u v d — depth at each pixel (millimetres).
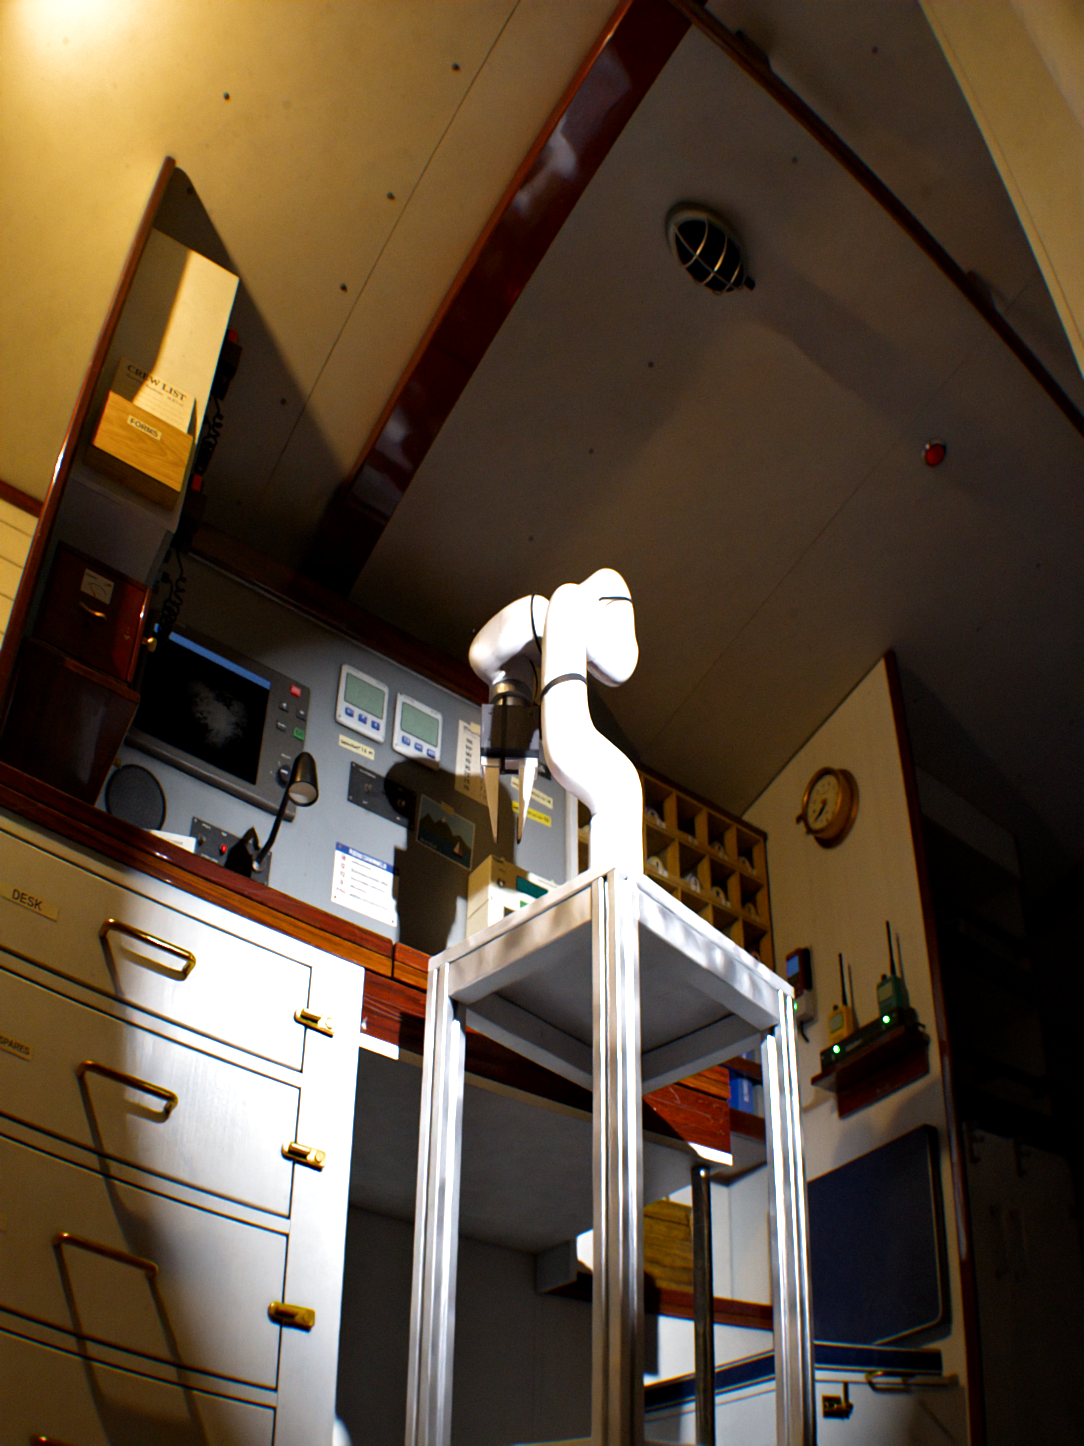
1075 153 1323
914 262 2126
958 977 2971
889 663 2809
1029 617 2776
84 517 1687
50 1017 1235
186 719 2070
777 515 2555
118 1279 1157
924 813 3048
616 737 2976
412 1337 1240
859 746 2839
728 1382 1906
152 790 1989
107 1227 1175
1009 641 2831
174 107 1889
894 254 2117
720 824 3004
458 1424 1938
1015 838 3363
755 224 2088
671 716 2943
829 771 2834
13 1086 1173
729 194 2048
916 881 2532
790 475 2483
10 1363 1040
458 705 2533
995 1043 3204
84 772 1652
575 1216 1998
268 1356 1224
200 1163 1278
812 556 2634
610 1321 1043
